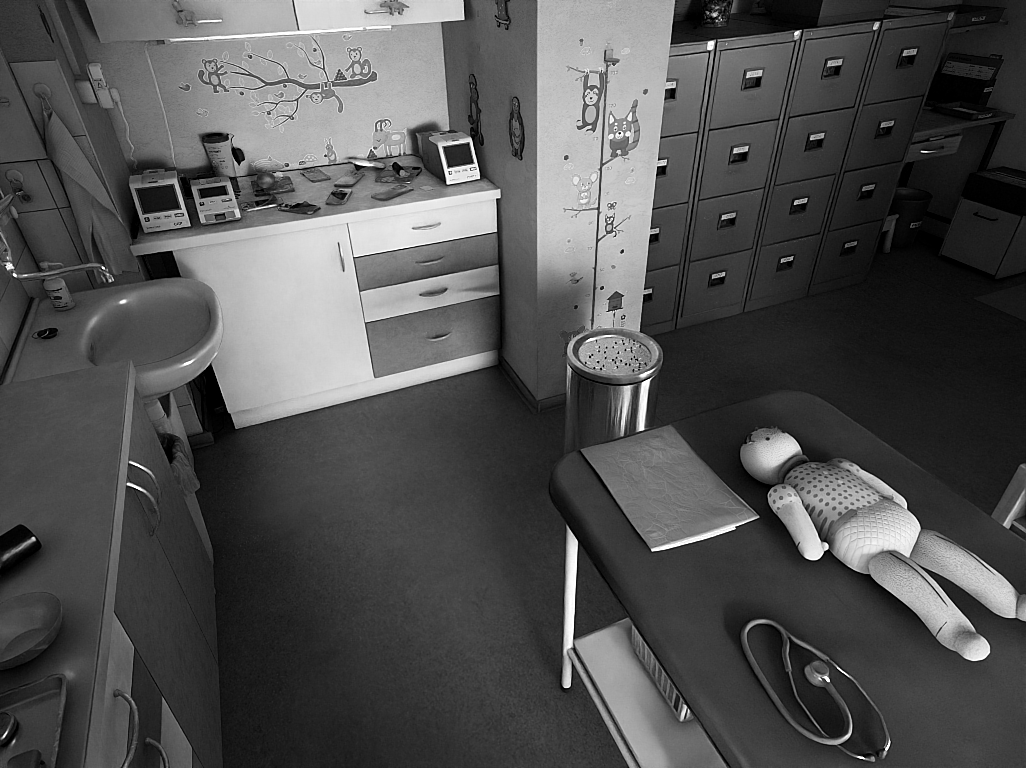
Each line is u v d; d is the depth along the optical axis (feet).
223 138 8.538
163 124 8.540
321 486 8.151
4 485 4.144
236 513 7.814
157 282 6.942
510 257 8.859
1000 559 3.752
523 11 6.796
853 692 3.132
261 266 7.944
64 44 6.692
